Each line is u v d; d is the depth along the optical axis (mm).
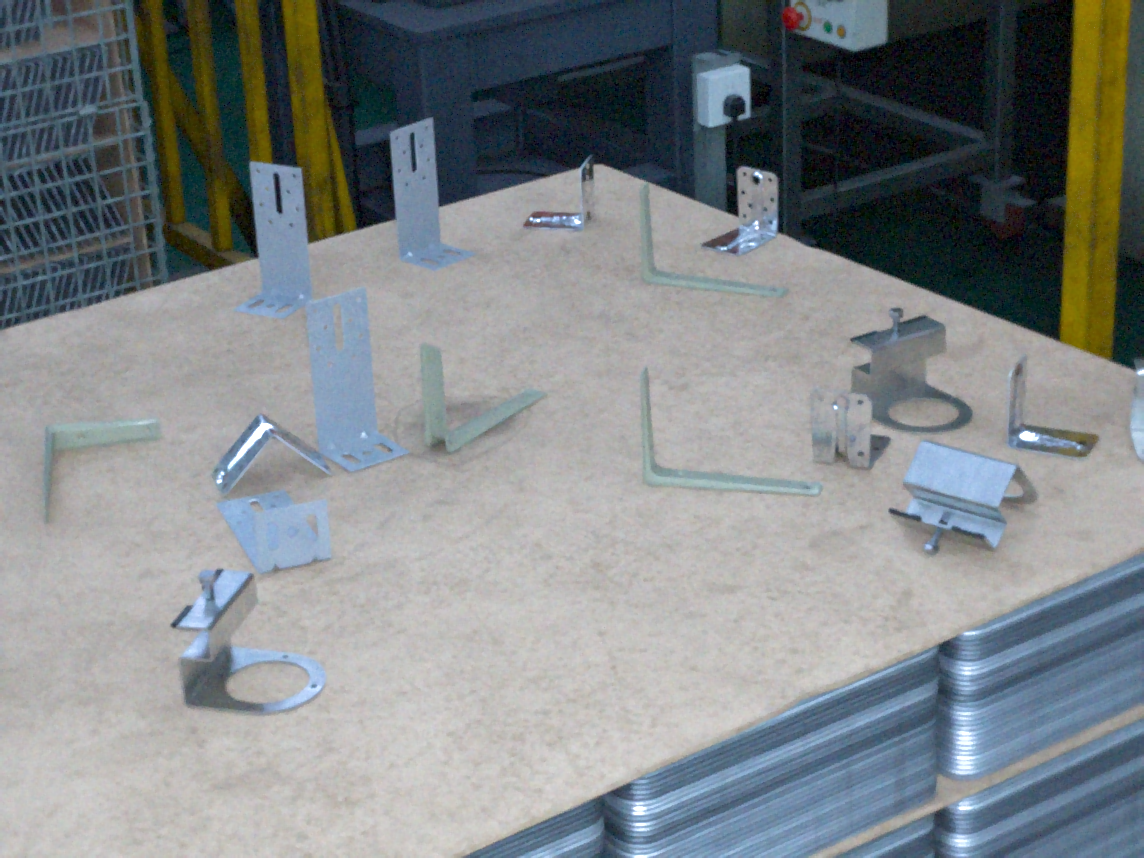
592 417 2252
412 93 4072
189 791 1717
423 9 4113
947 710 1963
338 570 2004
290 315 2505
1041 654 1980
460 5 4127
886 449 2166
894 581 1949
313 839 1658
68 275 4088
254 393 2332
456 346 2415
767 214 2645
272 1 4407
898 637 1870
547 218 2720
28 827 1685
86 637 1920
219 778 1731
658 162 4442
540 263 2609
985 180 4765
